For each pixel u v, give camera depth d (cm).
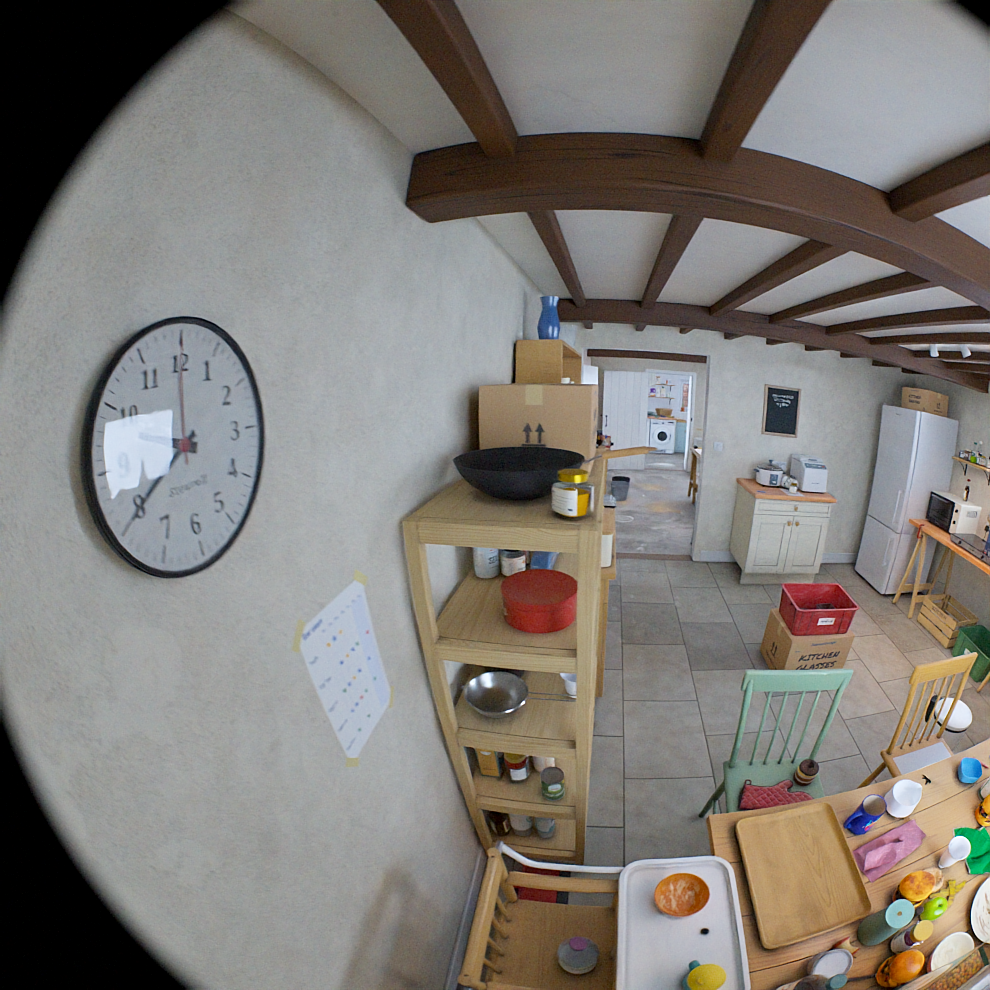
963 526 257.7
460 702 113.1
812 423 382.6
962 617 262.8
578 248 142.9
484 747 101.2
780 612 260.4
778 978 35.9
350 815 52.4
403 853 67.5
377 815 61.5
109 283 11.3
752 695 234.3
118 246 10.3
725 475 404.2
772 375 371.2
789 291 173.3
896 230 58.3
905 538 324.2
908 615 302.3
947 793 71.4
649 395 1058.5
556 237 113.9
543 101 46.5
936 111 21.4
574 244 137.8
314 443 52.9
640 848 137.0
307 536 52.4
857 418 376.9
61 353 8.0
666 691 242.6
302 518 51.1
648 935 53.1
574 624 102.4
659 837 142.3
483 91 36.3
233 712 32.4
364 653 67.7
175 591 26.4
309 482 52.4
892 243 59.9
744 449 395.3
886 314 166.5
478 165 60.4
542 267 172.0
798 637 233.5
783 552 362.4
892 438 331.0
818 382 369.3
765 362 367.8
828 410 377.2
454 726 100.2
